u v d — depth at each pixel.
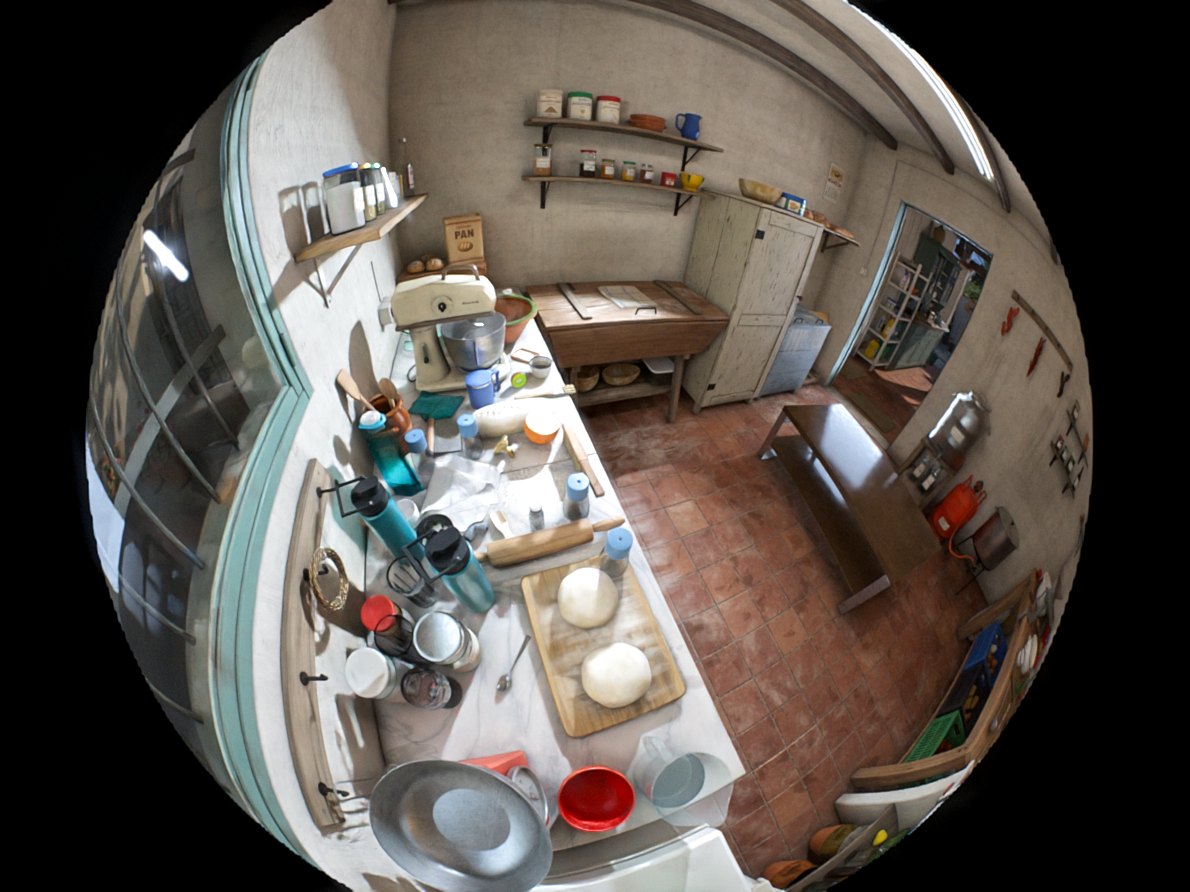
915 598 1.330
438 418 0.972
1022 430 0.945
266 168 0.258
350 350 0.768
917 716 0.787
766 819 0.642
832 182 1.771
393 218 0.595
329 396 0.620
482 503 0.784
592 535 0.707
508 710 0.472
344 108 0.475
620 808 0.328
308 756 0.185
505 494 0.813
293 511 0.410
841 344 2.583
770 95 1.213
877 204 1.703
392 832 0.151
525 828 0.214
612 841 0.359
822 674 1.118
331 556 0.430
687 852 0.253
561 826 0.317
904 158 1.209
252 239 0.288
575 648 0.554
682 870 0.220
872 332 3.463
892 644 1.157
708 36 0.884
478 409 1.020
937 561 1.497
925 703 0.824
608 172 1.393
